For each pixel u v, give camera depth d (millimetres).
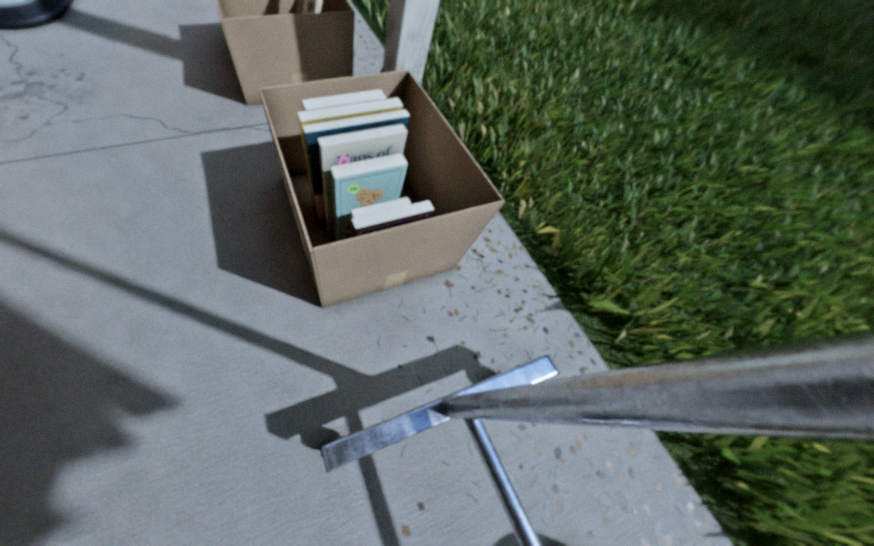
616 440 487
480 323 568
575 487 451
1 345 487
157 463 427
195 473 425
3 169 659
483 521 423
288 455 444
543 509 435
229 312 542
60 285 543
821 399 79
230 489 419
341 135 431
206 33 993
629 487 457
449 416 375
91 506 400
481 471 452
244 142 757
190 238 610
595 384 152
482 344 548
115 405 458
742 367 96
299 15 686
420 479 442
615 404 139
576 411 164
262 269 588
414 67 713
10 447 424
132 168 688
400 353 529
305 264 601
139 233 607
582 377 166
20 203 620
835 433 80
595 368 542
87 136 726
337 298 537
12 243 575
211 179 690
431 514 423
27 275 547
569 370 537
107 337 505
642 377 128
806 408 82
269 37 705
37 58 860
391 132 442
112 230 606
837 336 81
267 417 466
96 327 512
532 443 476
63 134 723
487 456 314
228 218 641
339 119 451
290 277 585
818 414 80
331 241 625
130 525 394
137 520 396
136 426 447
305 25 707
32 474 411
